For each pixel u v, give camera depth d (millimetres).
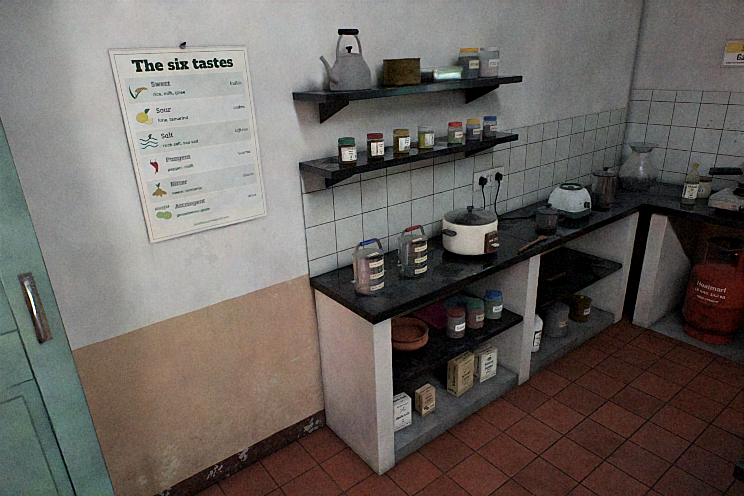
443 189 2554
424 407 2412
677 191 3202
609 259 3200
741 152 3020
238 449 2216
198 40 1652
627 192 3227
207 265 1888
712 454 2227
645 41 3290
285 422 2341
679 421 2427
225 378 2074
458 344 2358
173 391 1945
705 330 3010
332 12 1919
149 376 1868
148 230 1710
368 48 2061
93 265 1643
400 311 1936
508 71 2623
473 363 2579
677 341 3070
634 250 3708
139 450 1925
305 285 2195
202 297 1912
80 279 1631
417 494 2091
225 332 2014
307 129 1991
